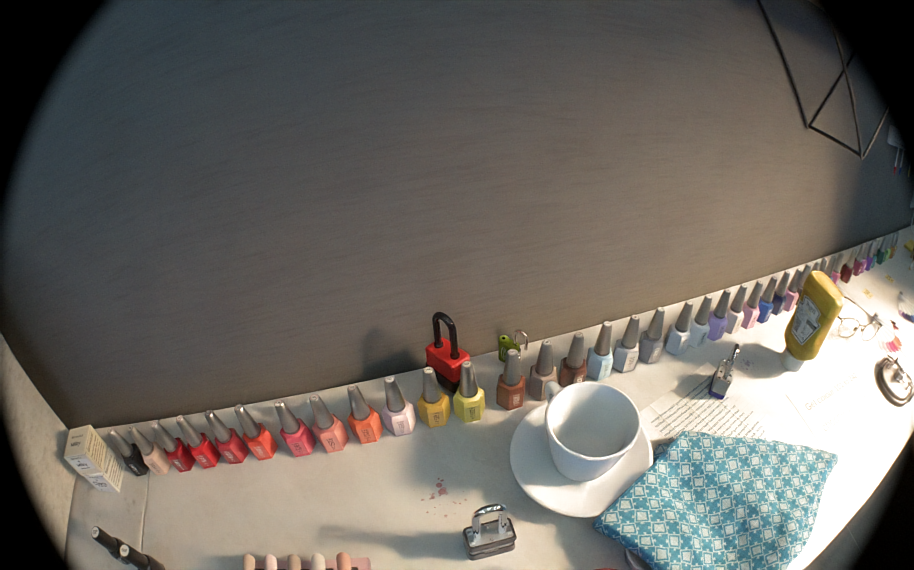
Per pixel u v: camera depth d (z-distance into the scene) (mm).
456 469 428
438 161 403
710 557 296
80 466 329
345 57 317
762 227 597
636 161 459
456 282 496
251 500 393
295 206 388
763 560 268
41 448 305
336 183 387
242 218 377
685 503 352
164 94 276
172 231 357
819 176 569
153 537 334
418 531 372
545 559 341
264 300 438
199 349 448
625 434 380
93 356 398
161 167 316
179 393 476
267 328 460
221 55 277
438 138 388
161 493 384
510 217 463
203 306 418
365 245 436
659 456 400
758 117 458
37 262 300
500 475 419
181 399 483
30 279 304
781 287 551
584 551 342
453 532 370
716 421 438
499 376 484
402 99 356
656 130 439
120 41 223
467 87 364
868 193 666
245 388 503
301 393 533
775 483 334
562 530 363
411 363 553
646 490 363
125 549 262
